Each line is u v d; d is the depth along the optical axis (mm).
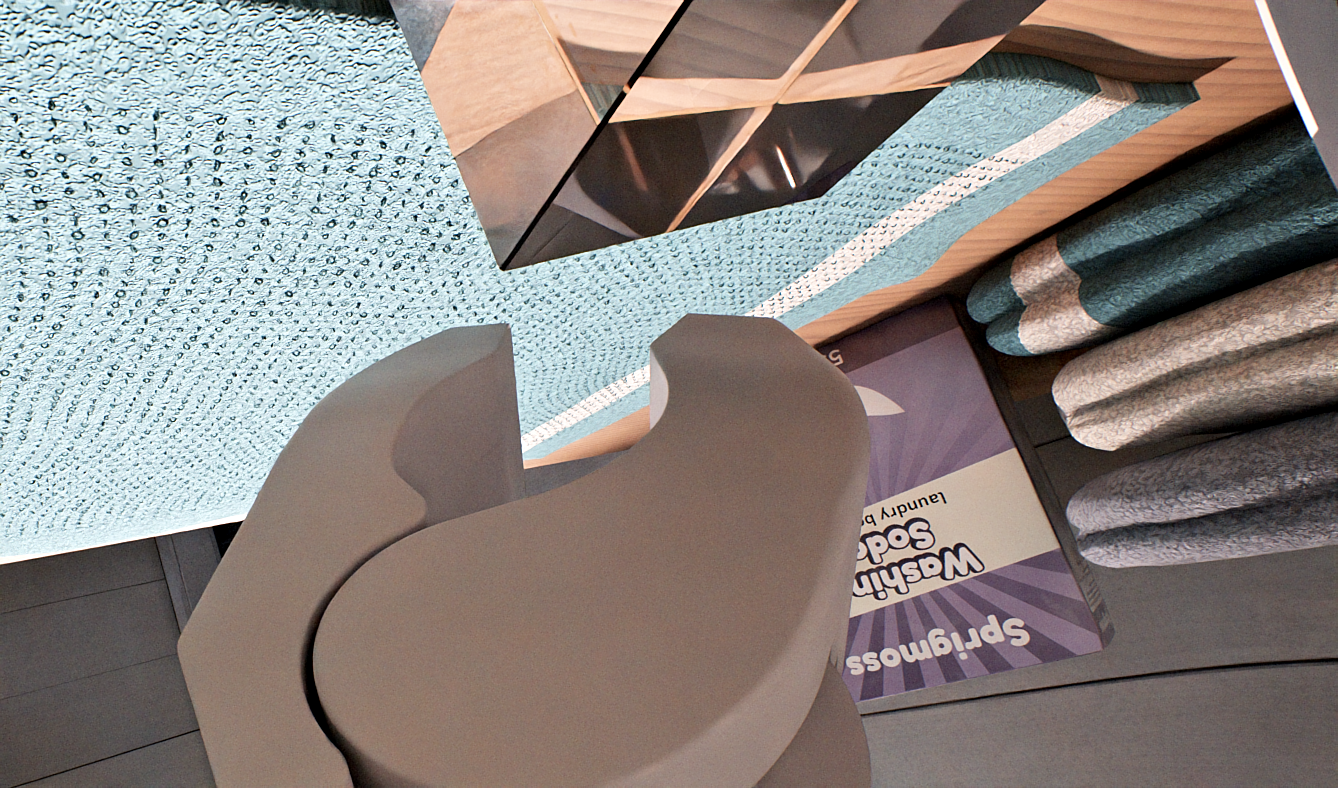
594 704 87
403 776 84
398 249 267
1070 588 523
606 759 82
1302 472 416
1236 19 309
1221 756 763
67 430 328
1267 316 416
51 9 146
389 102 196
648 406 615
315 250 252
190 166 199
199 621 107
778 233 353
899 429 571
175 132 187
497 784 82
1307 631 716
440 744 86
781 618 92
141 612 2500
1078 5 262
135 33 156
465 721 88
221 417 363
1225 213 431
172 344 282
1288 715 732
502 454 172
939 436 558
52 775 2297
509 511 114
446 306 320
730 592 96
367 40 174
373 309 303
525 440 576
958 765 923
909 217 382
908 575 573
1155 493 449
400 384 151
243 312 274
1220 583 744
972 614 553
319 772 86
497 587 103
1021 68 277
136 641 2470
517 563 106
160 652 2491
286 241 243
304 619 104
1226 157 424
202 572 2485
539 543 108
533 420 528
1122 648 799
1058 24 269
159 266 236
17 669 2313
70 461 360
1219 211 431
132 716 2408
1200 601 754
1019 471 535
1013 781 884
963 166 341
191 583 2461
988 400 542
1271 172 416
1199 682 764
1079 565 543
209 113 183
